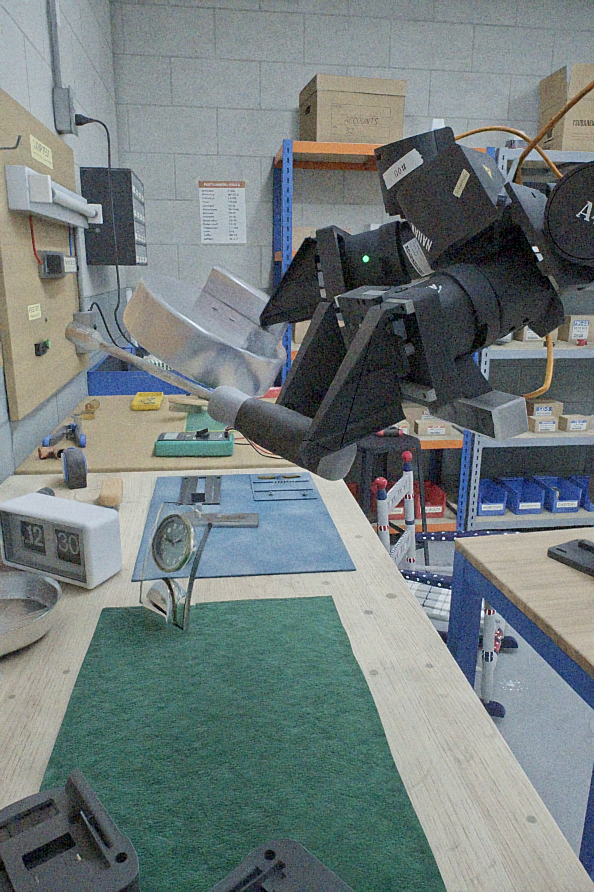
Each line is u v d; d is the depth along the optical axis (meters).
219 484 1.216
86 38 2.251
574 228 0.399
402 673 0.664
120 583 0.847
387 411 0.405
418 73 3.056
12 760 0.542
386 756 0.545
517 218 0.410
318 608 0.781
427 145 0.573
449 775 0.531
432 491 3.425
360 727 0.579
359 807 0.493
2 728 0.579
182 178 3.042
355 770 0.529
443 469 3.606
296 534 0.999
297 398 0.454
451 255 0.448
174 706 0.604
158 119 2.964
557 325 0.449
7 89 1.341
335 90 2.657
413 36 3.011
